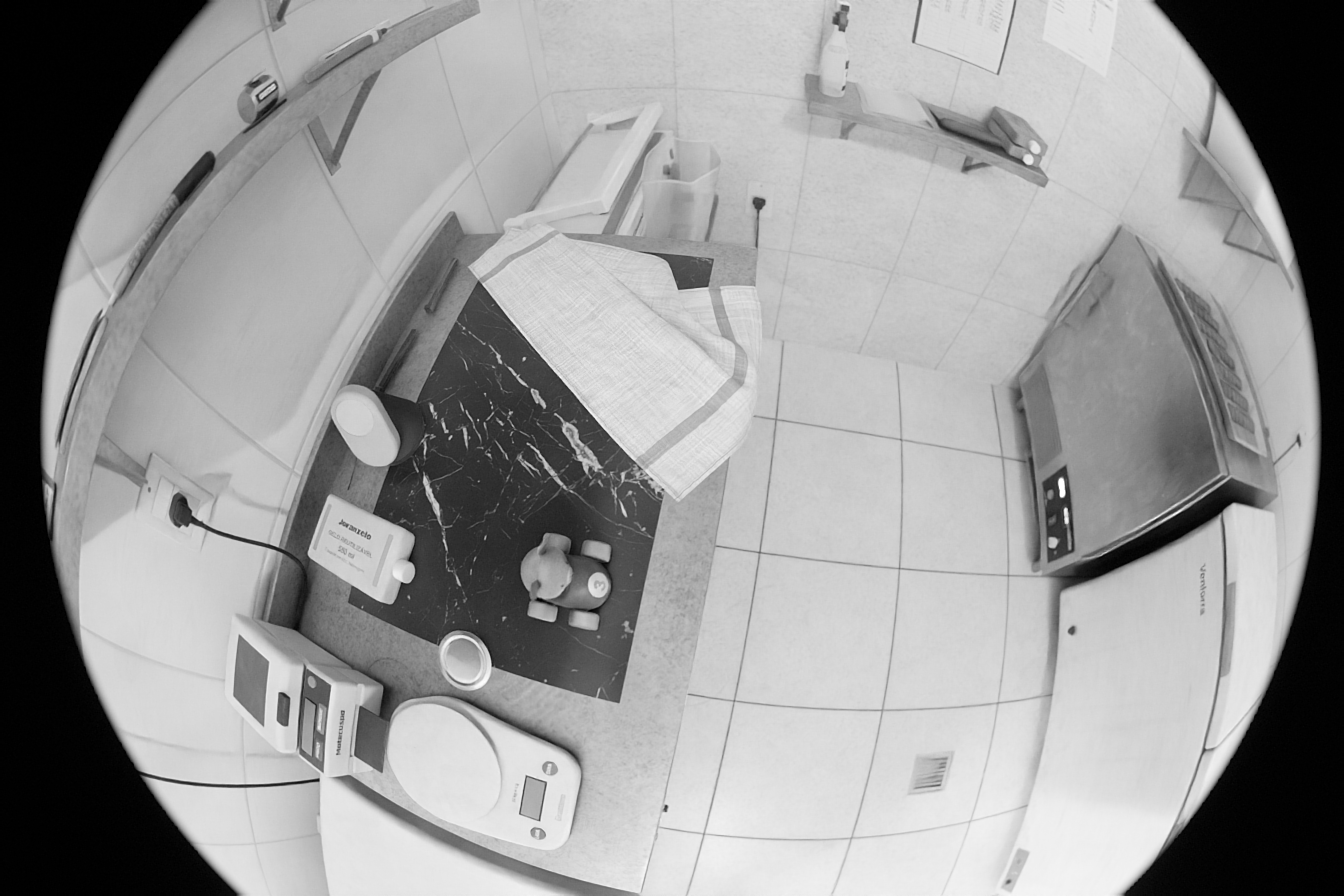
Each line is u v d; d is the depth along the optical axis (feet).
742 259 2.280
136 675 0.405
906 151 3.008
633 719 1.360
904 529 4.499
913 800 3.121
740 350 1.939
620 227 2.680
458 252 2.428
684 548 1.636
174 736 0.483
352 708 1.129
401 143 1.764
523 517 1.689
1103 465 2.951
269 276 1.232
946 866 2.575
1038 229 3.124
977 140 2.262
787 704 3.772
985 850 2.560
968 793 3.034
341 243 1.614
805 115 2.988
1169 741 1.123
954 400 5.189
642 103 3.145
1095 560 3.115
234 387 1.158
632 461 1.783
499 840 1.099
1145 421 2.373
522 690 1.401
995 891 1.969
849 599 4.209
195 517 0.946
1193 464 1.697
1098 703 2.372
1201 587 1.524
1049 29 1.381
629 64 2.808
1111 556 2.966
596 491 1.731
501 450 1.818
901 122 2.263
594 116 3.154
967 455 4.846
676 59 2.728
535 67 2.713
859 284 4.510
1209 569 1.478
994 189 2.986
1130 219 2.422
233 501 1.185
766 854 3.000
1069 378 3.648
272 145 0.627
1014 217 3.140
